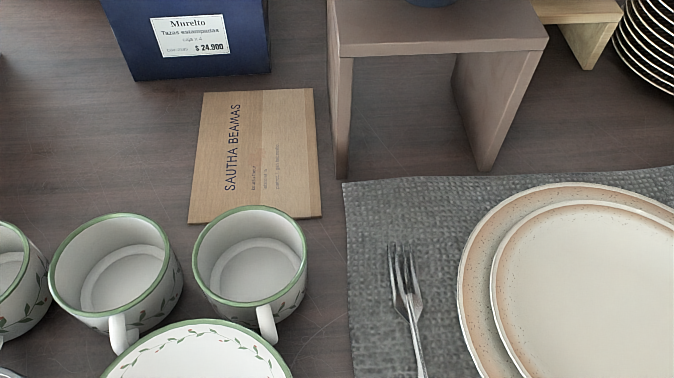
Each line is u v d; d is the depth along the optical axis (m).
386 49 0.354
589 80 0.576
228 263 0.412
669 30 0.508
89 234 0.383
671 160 0.503
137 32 0.510
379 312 0.397
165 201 0.463
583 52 0.584
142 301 0.342
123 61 0.585
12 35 0.612
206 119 0.523
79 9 0.647
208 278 0.393
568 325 0.374
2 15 0.637
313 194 0.466
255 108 0.534
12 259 0.409
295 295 0.367
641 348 0.364
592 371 0.354
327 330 0.390
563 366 0.353
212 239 0.387
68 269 0.373
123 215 0.381
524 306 0.378
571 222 0.422
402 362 0.373
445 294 0.408
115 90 0.554
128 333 0.360
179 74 0.561
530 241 0.410
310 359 0.376
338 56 0.360
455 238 0.441
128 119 0.527
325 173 0.487
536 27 0.364
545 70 0.586
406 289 0.410
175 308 0.400
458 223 0.450
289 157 0.493
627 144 0.516
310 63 0.588
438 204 0.462
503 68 0.415
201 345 0.325
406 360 0.374
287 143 0.504
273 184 0.472
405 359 0.374
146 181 0.477
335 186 0.477
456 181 0.479
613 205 0.430
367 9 0.374
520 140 0.517
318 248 0.435
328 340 0.386
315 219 0.454
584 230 0.421
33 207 0.457
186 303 0.402
